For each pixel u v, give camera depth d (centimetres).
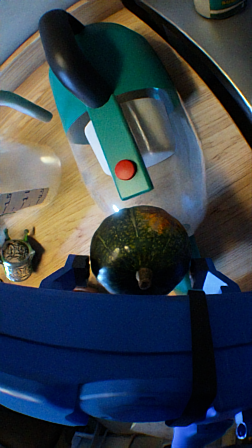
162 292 16.1
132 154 18.2
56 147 35.1
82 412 8.2
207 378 6.7
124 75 17.7
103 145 18.7
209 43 23.7
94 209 35.0
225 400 6.6
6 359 8.1
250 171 27.9
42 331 9.7
